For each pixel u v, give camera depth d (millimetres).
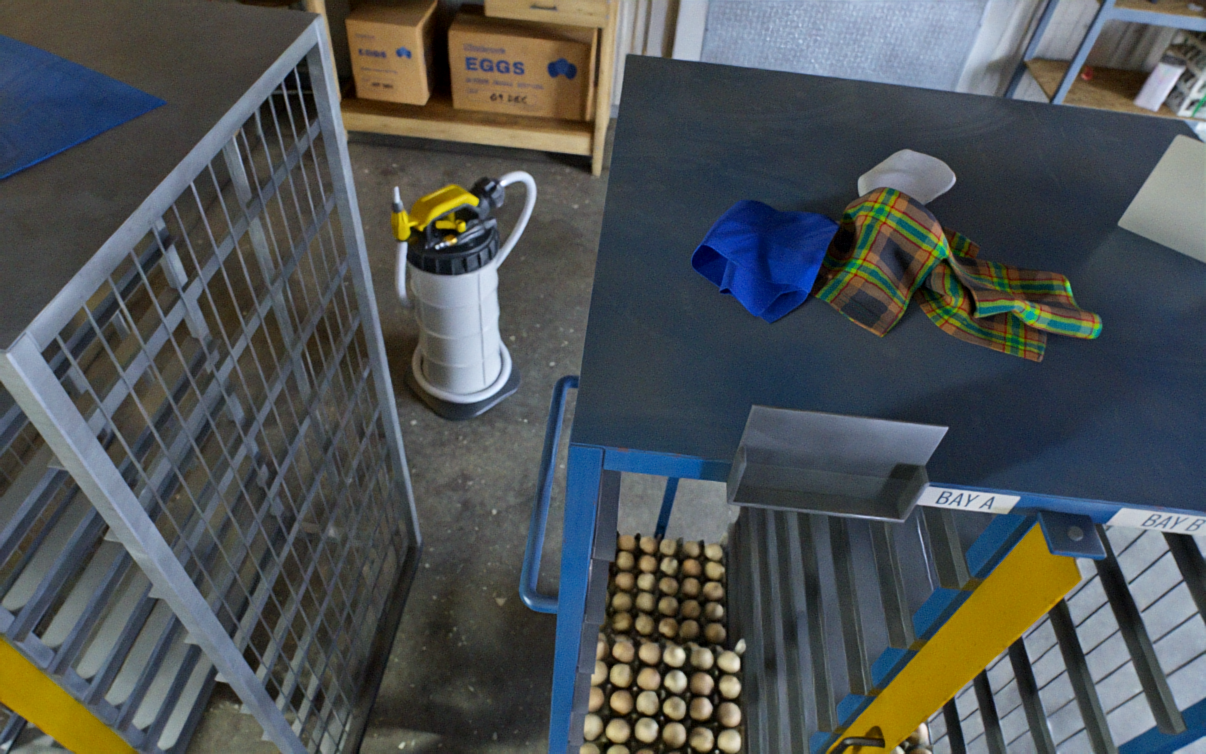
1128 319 684
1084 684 1006
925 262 682
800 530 1140
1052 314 645
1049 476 553
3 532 1026
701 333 629
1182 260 755
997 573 632
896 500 553
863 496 552
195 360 1441
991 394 606
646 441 548
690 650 1501
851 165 828
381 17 3259
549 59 3278
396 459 1684
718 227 687
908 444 506
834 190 791
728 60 3543
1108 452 573
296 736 1267
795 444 516
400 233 2027
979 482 545
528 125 3416
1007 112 946
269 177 1006
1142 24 3382
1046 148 890
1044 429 584
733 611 1588
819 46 3459
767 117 887
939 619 715
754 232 694
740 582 1617
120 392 738
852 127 887
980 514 700
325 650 1470
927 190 798
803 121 887
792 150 840
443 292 2190
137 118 792
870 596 915
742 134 856
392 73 3379
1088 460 566
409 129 3463
